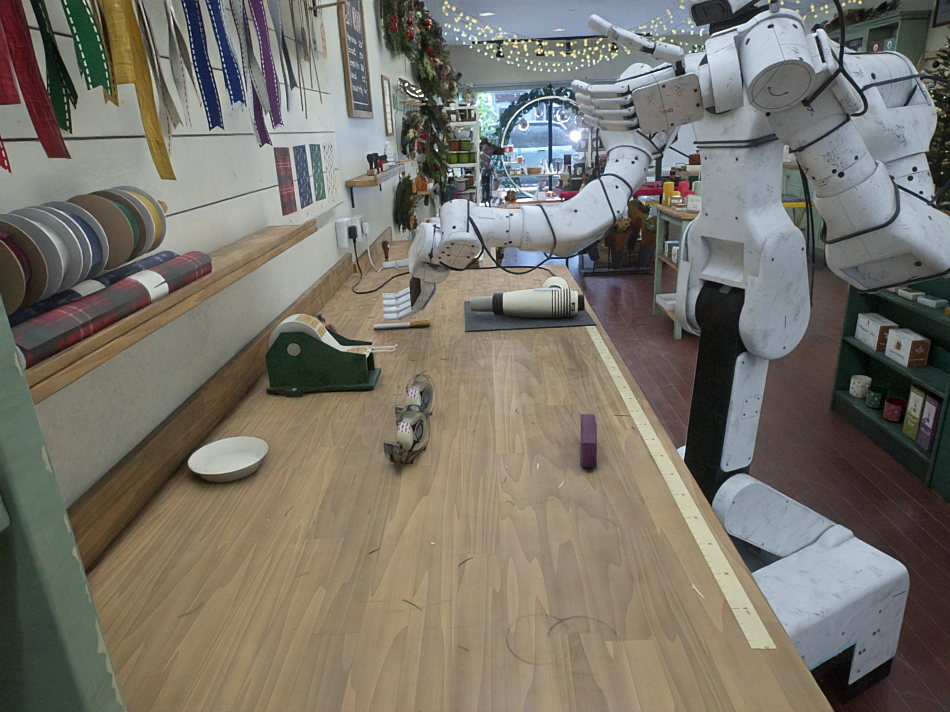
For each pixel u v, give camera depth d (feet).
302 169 5.228
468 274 6.748
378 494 2.716
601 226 3.985
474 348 4.467
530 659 1.841
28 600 0.802
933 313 7.554
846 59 2.944
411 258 4.324
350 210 7.343
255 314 4.248
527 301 4.953
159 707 1.739
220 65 3.668
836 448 8.747
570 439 3.116
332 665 1.851
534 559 2.265
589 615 1.996
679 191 13.987
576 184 19.791
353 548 2.369
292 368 3.788
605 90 2.706
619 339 13.528
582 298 4.955
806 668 1.771
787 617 4.209
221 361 3.686
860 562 4.691
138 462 2.670
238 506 2.674
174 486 2.852
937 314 7.511
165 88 2.662
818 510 7.400
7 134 2.006
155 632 2.006
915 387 8.075
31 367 1.633
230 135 3.784
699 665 1.795
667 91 2.618
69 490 2.333
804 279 3.934
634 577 2.153
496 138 43.370
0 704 0.861
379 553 2.335
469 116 16.838
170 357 3.103
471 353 4.371
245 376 3.861
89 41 1.970
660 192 19.518
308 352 3.754
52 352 1.727
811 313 14.703
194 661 1.887
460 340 4.650
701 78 2.570
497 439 3.149
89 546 2.330
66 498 2.315
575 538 2.370
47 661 0.836
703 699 1.689
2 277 1.646
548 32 25.484
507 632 1.943
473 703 1.708
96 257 1.994
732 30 2.587
